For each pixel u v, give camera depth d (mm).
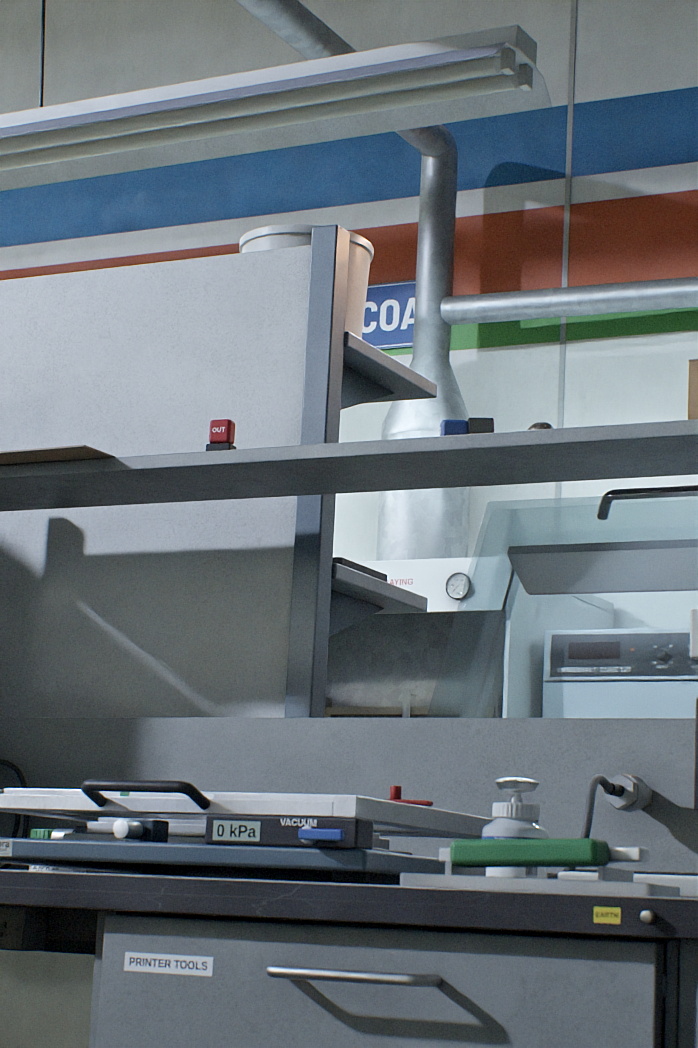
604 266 5852
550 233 5948
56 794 2158
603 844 1728
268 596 2806
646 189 5840
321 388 2812
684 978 1642
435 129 5816
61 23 6918
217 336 2924
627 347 5775
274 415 2856
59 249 6741
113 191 6685
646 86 5901
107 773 2759
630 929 1635
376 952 1749
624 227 5847
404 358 6088
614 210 5871
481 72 4647
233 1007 1800
